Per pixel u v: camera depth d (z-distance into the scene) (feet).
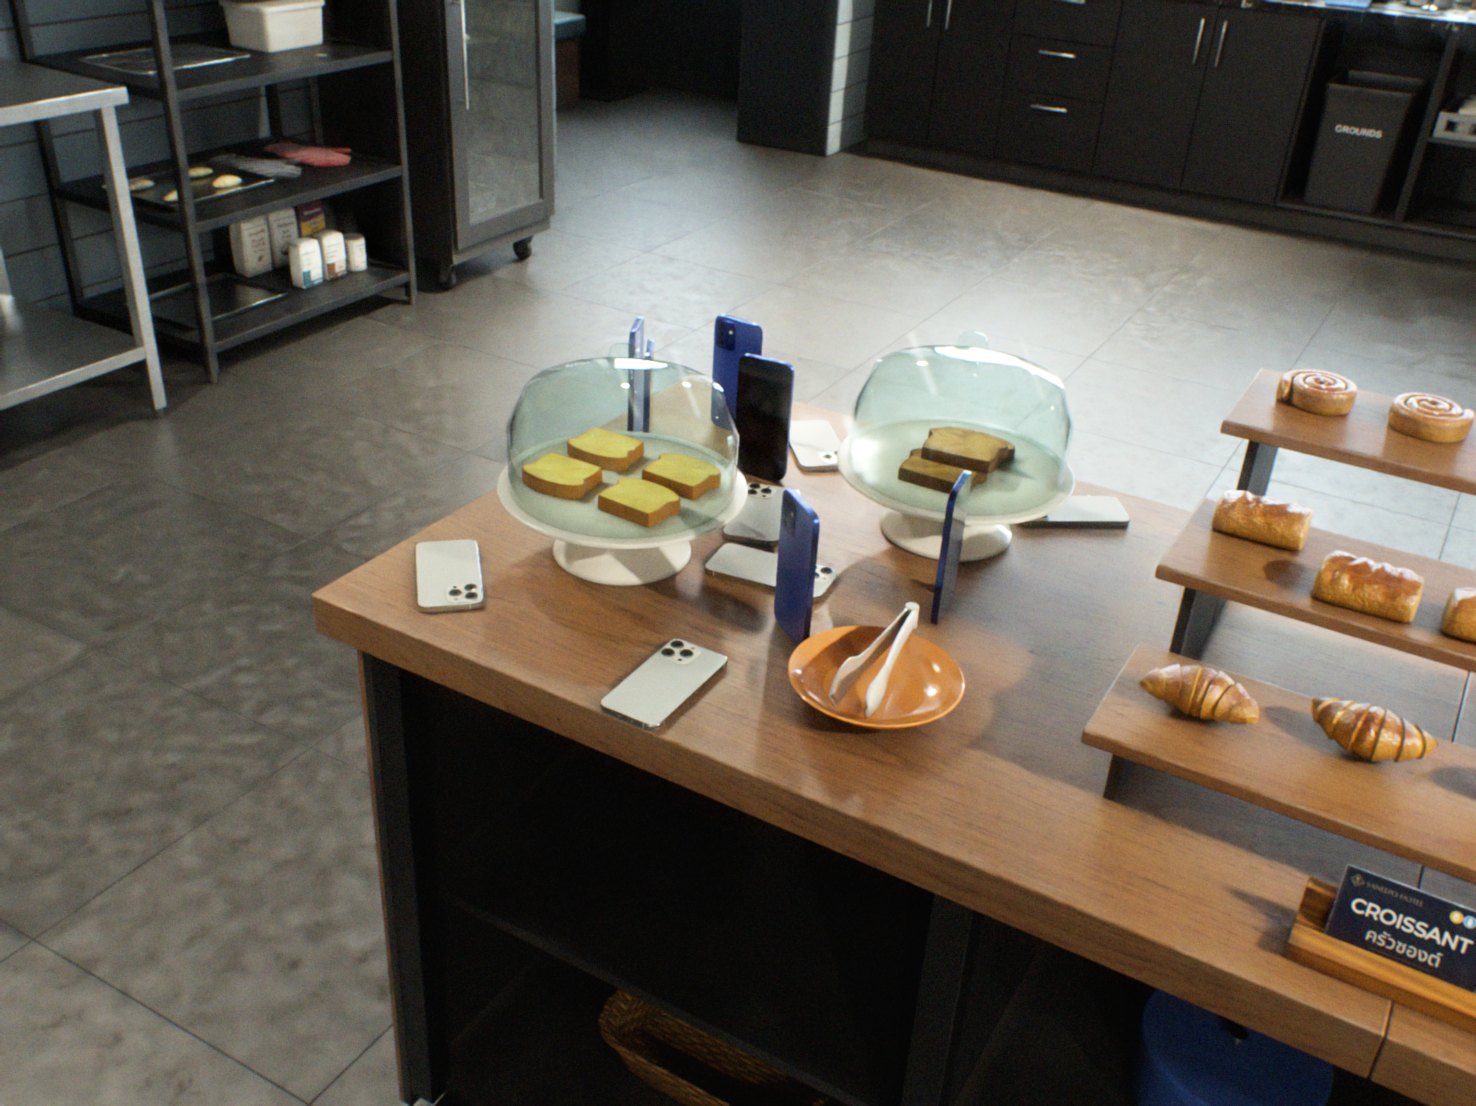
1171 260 18.945
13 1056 6.877
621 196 20.261
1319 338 16.586
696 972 5.583
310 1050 6.979
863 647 4.894
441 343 15.060
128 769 8.749
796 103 22.682
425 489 12.154
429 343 15.041
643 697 4.611
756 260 18.069
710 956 5.660
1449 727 4.756
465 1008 6.652
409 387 14.012
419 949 5.905
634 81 27.053
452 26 14.826
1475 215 20.066
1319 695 4.878
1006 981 5.370
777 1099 6.413
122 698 9.370
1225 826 4.245
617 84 26.492
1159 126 20.613
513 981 6.958
